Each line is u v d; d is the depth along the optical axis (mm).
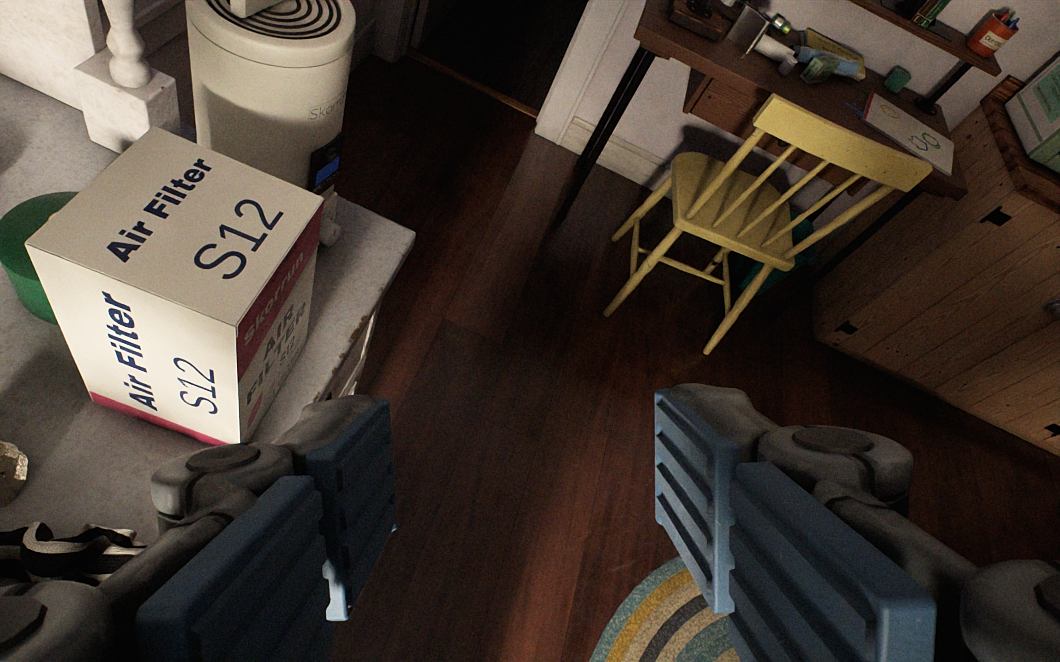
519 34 2865
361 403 93
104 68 585
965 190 1661
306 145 518
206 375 414
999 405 2186
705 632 1518
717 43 1687
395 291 1807
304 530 62
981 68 1727
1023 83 1854
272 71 450
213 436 490
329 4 485
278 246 400
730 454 72
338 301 624
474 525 1488
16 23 593
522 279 1995
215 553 50
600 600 1483
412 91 2368
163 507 64
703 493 75
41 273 367
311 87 474
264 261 390
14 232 488
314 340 591
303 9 473
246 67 446
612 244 2234
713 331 2143
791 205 2384
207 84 472
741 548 63
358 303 631
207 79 468
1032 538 2066
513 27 2884
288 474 70
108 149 640
